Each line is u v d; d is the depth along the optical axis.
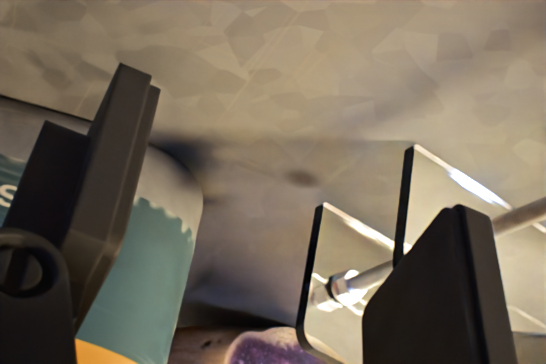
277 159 0.284
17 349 0.107
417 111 0.255
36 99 0.279
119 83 0.144
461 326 0.143
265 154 0.283
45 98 0.278
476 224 0.159
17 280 0.115
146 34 0.248
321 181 0.289
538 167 0.266
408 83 0.247
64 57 0.261
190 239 0.283
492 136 0.259
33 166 0.136
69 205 0.134
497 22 0.224
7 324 0.109
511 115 0.250
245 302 0.363
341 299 0.285
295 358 0.367
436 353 0.147
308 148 0.277
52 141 0.141
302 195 0.297
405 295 0.165
